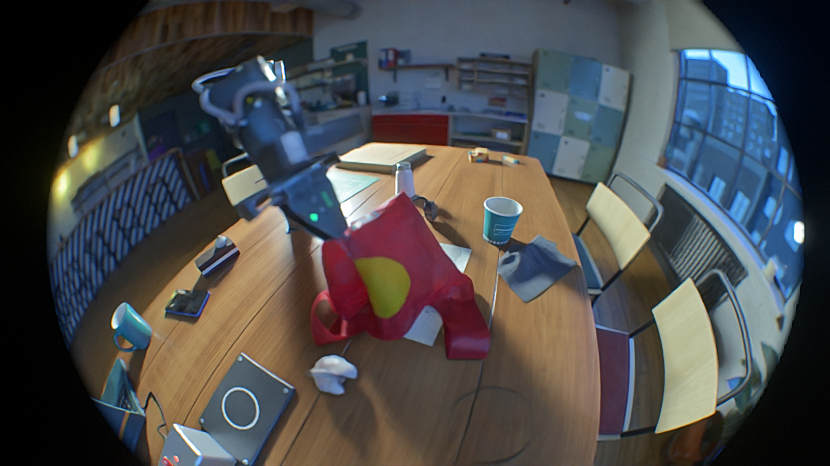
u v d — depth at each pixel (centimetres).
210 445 8.7
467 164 91.3
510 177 80.5
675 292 36.0
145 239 167.3
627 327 93.4
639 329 46.6
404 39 231.3
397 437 18.4
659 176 138.0
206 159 245.1
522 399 21.8
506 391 23.1
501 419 19.9
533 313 33.3
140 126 158.6
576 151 233.9
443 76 261.7
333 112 281.5
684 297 32.0
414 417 20.8
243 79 13.0
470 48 222.7
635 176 182.2
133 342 14.5
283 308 33.7
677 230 103.2
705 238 71.9
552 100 204.1
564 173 258.4
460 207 61.2
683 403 14.0
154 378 13.6
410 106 265.3
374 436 18.3
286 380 23.2
